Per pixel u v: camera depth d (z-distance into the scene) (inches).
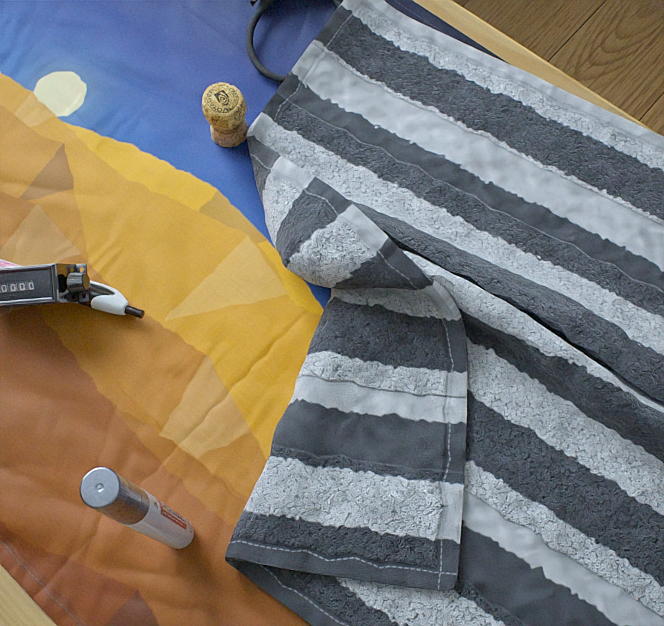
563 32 56.00
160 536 12.89
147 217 17.47
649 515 14.85
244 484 15.30
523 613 14.24
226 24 19.41
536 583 14.43
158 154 18.06
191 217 17.46
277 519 14.53
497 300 15.21
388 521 14.71
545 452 15.30
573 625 14.16
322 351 15.60
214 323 16.54
